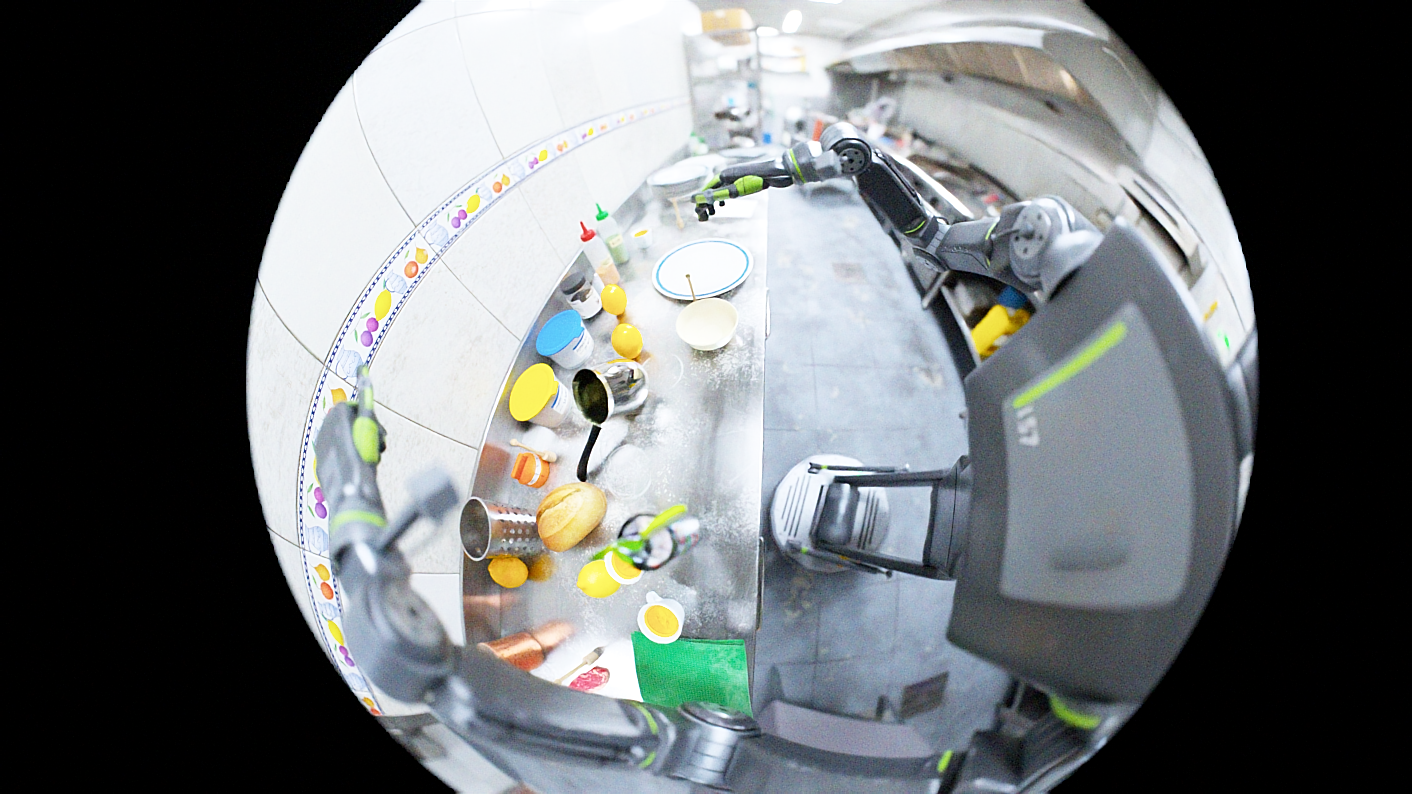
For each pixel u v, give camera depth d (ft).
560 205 1.541
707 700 0.672
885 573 1.817
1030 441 0.401
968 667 1.869
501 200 0.964
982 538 0.457
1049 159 2.188
